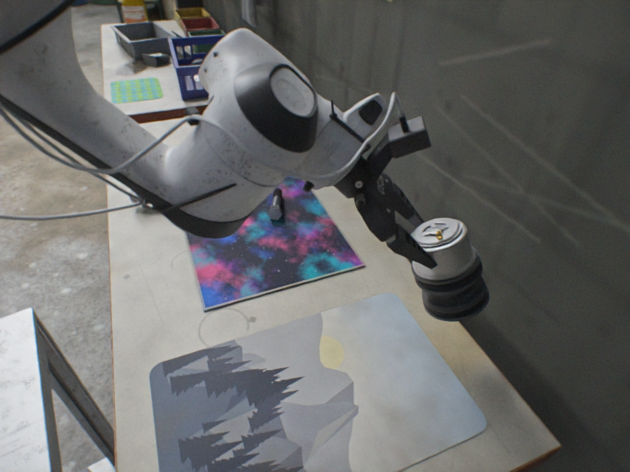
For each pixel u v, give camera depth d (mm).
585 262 479
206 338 654
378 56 791
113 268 768
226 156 345
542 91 480
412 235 535
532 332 583
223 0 1929
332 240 839
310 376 606
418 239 517
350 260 795
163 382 593
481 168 602
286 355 632
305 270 771
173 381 594
